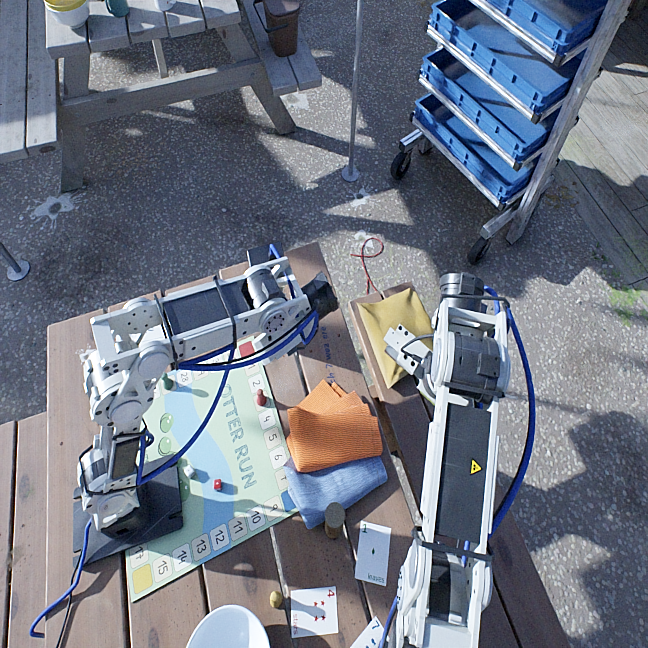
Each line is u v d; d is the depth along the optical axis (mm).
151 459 947
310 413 970
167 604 830
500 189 1926
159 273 2085
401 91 2755
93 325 576
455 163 2061
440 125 2062
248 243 2180
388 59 2902
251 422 991
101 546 859
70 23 1608
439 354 499
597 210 2351
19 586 1105
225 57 2859
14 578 1112
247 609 782
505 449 1755
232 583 849
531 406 538
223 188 2341
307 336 759
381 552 881
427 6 3208
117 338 1065
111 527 817
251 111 2627
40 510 1184
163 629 812
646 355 1964
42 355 1878
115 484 732
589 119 2689
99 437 753
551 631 1093
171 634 809
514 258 2188
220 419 991
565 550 1594
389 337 727
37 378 1830
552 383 1890
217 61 2838
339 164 2445
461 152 2029
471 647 453
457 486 479
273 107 2403
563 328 2015
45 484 1214
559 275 2150
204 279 1164
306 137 2538
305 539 888
